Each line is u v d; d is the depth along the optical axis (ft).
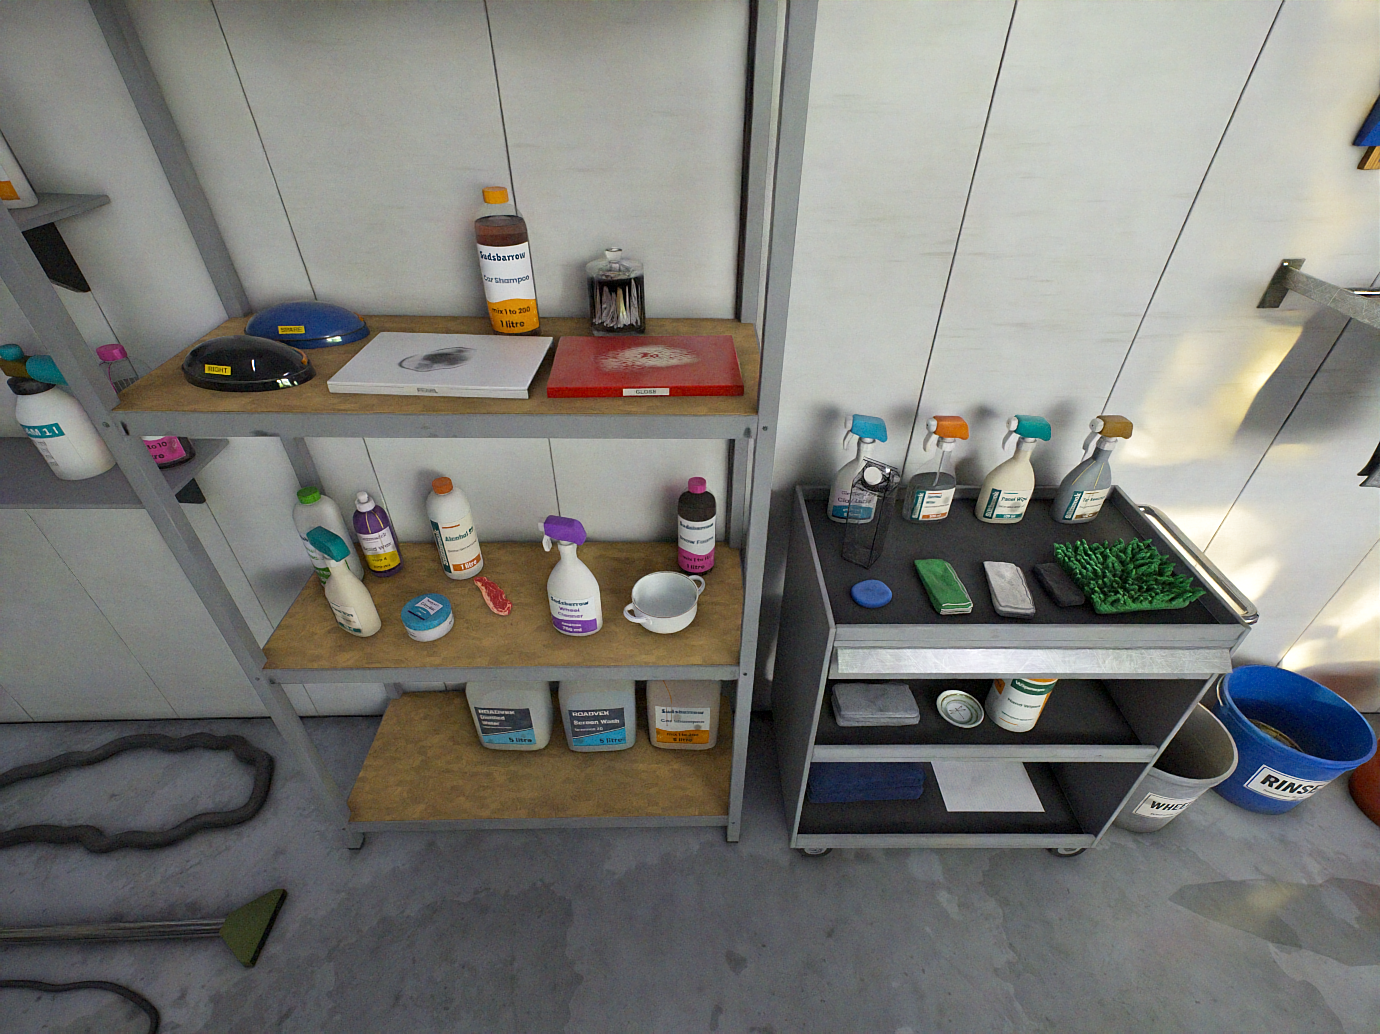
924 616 4.011
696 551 4.851
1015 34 3.462
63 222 3.927
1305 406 4.776
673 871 5.502
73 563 5.434
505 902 5.306
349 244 4.007
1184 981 4.968
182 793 6.022
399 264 4.078
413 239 3.994
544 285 4.164
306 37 3.423
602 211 3.916
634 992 4.840
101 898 5.340
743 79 3.547
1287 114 3.709
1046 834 5.237
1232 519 5.369
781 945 5.087
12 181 3.485
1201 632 3.851
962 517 4.802
